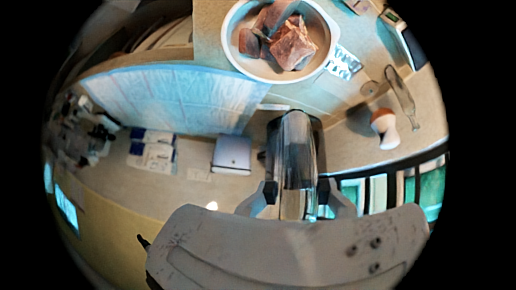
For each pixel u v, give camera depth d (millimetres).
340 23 103
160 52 243
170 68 264
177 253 56
